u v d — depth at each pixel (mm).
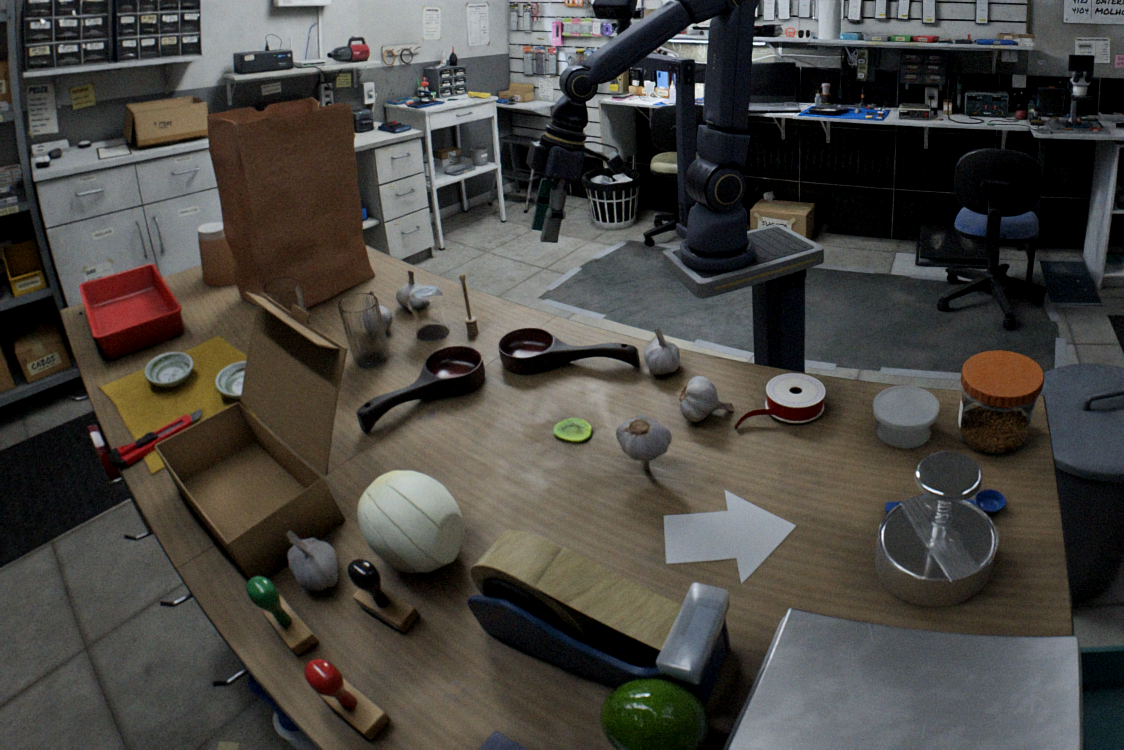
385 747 110
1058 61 3191
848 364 2122
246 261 648
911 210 3425
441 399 592
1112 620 841
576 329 836
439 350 660
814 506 508
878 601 377
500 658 248
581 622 270
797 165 3568
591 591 283
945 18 3305
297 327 402
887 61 3414
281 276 661
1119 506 874
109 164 968
